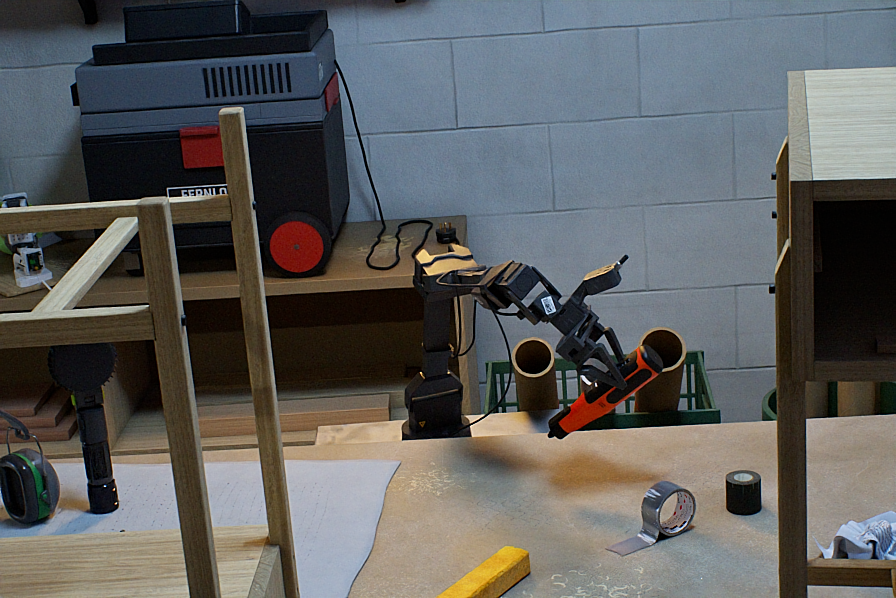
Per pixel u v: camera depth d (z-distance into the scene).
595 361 3.071
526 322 4.069
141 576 1.839
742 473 2.294
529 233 3.997
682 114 3.892
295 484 2.482
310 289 3.545
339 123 3.791
